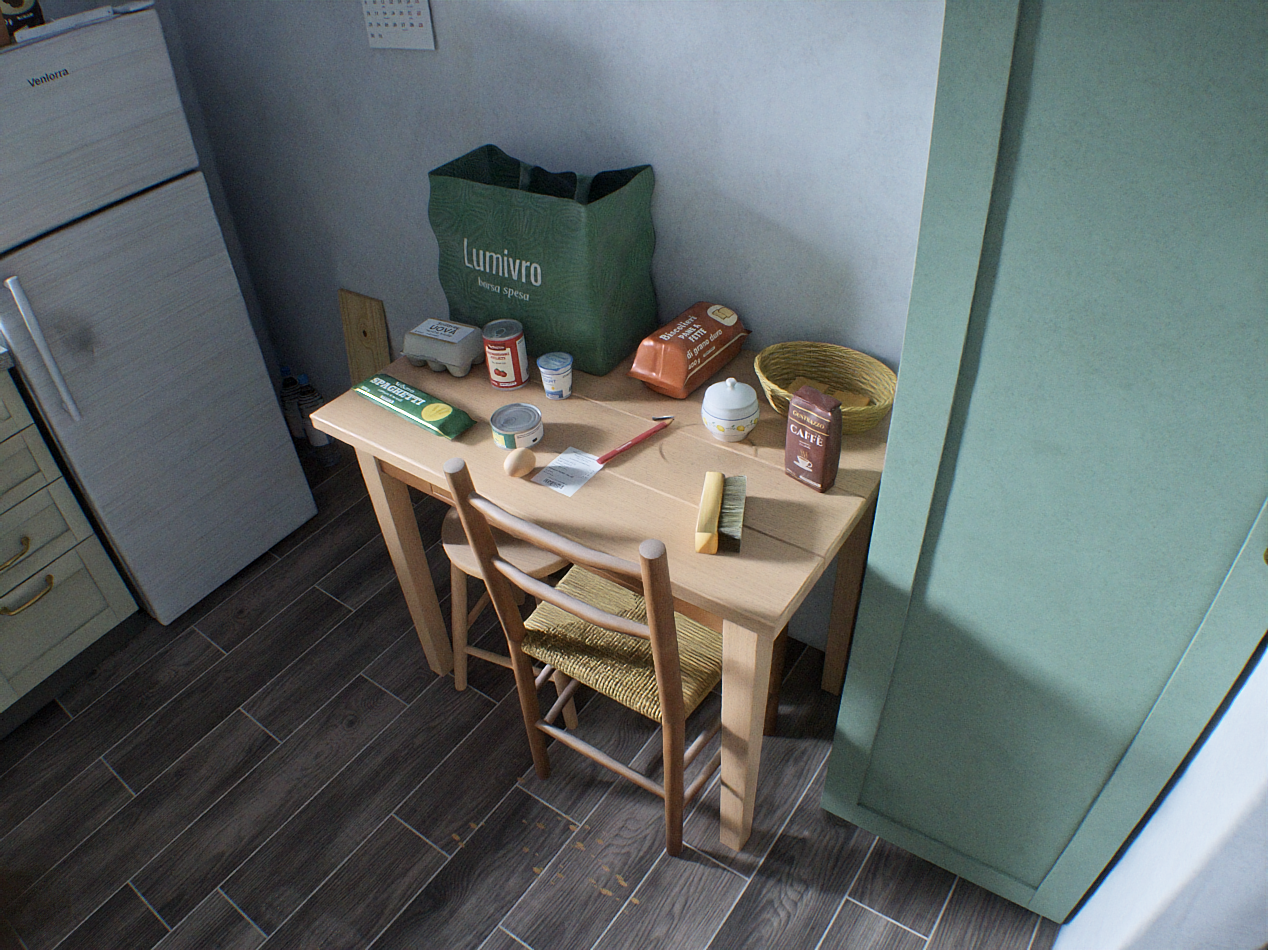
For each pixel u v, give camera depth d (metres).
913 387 0.974
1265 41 0.581
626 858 1.610
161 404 1.895
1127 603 0.960
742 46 1.286
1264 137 0.622
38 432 1.686
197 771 1.797
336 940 1.491
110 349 1.743
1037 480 0.949
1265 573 0.821
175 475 1.988
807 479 1.272
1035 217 0.789
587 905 1.537
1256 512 0.802
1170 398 0.801
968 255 0.846
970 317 0.890
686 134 1.435
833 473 1.252
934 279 0.884
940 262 0.869
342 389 2.666
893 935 1.448
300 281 2.468
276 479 2.260
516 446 1.393
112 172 1.610
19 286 1.478
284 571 2.306
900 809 1.460
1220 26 0.596
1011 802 1.276
